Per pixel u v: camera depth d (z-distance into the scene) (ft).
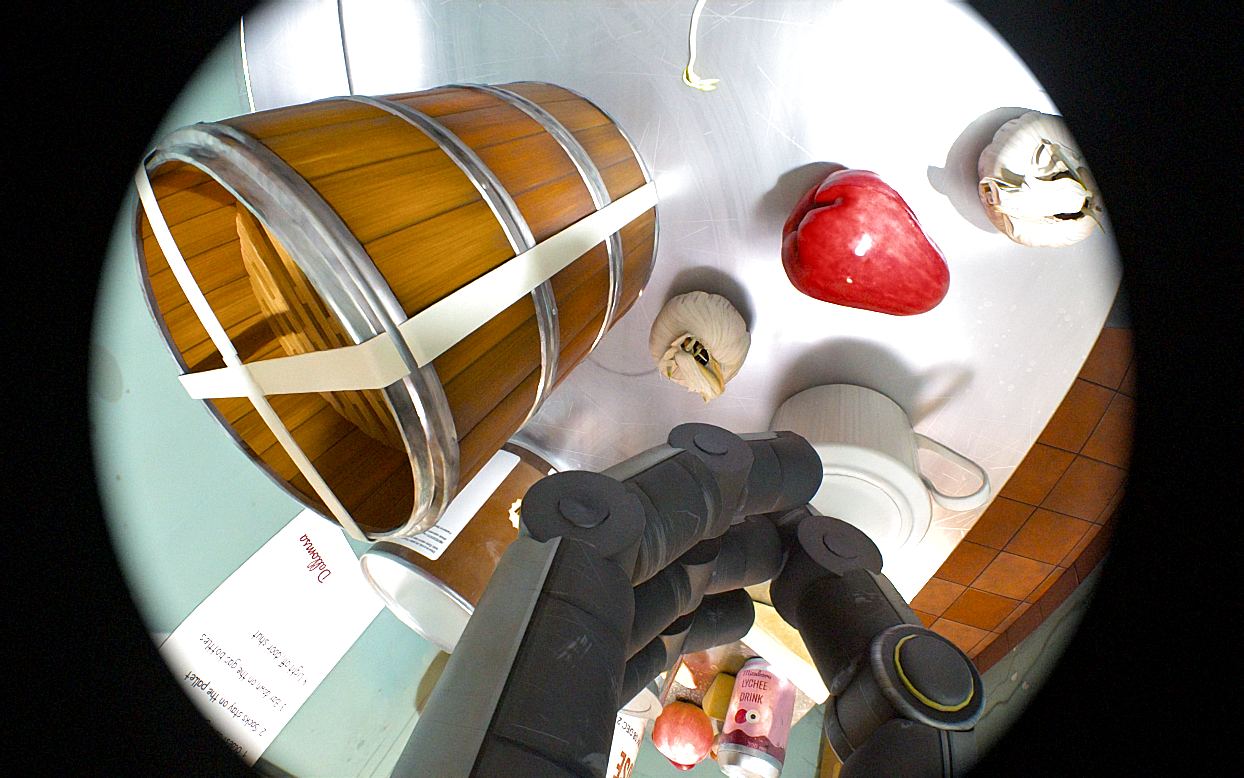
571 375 1.182
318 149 0.366
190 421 0.932
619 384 1.132
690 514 0.307
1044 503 3.653
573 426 1.287
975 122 0.580
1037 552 3.928
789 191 0.747
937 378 0.808
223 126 0.337
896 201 0.572
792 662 1.267
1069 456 3.342
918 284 0.617
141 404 0.816
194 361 0.611
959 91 0.568
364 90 0.959
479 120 0.546
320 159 0.361
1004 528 3.964
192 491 0.965
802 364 0.908
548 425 1.329
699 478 0.324
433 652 2.205
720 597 0.472
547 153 0.597
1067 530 3.667
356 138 0.400
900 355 0.816
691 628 0.446
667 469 0.319
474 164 0.488
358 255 0.347
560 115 0.678
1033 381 0.732
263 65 0.765
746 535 0.422
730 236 0.829
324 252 0.335
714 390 0.852
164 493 0.898
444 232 0.424
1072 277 0.620
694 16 0.649
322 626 1.454
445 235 0.424
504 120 0.576
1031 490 3.652
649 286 0.952
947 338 0.763
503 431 0.558
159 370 0.842
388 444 0.750
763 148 0.727
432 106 0.528
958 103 0.577
